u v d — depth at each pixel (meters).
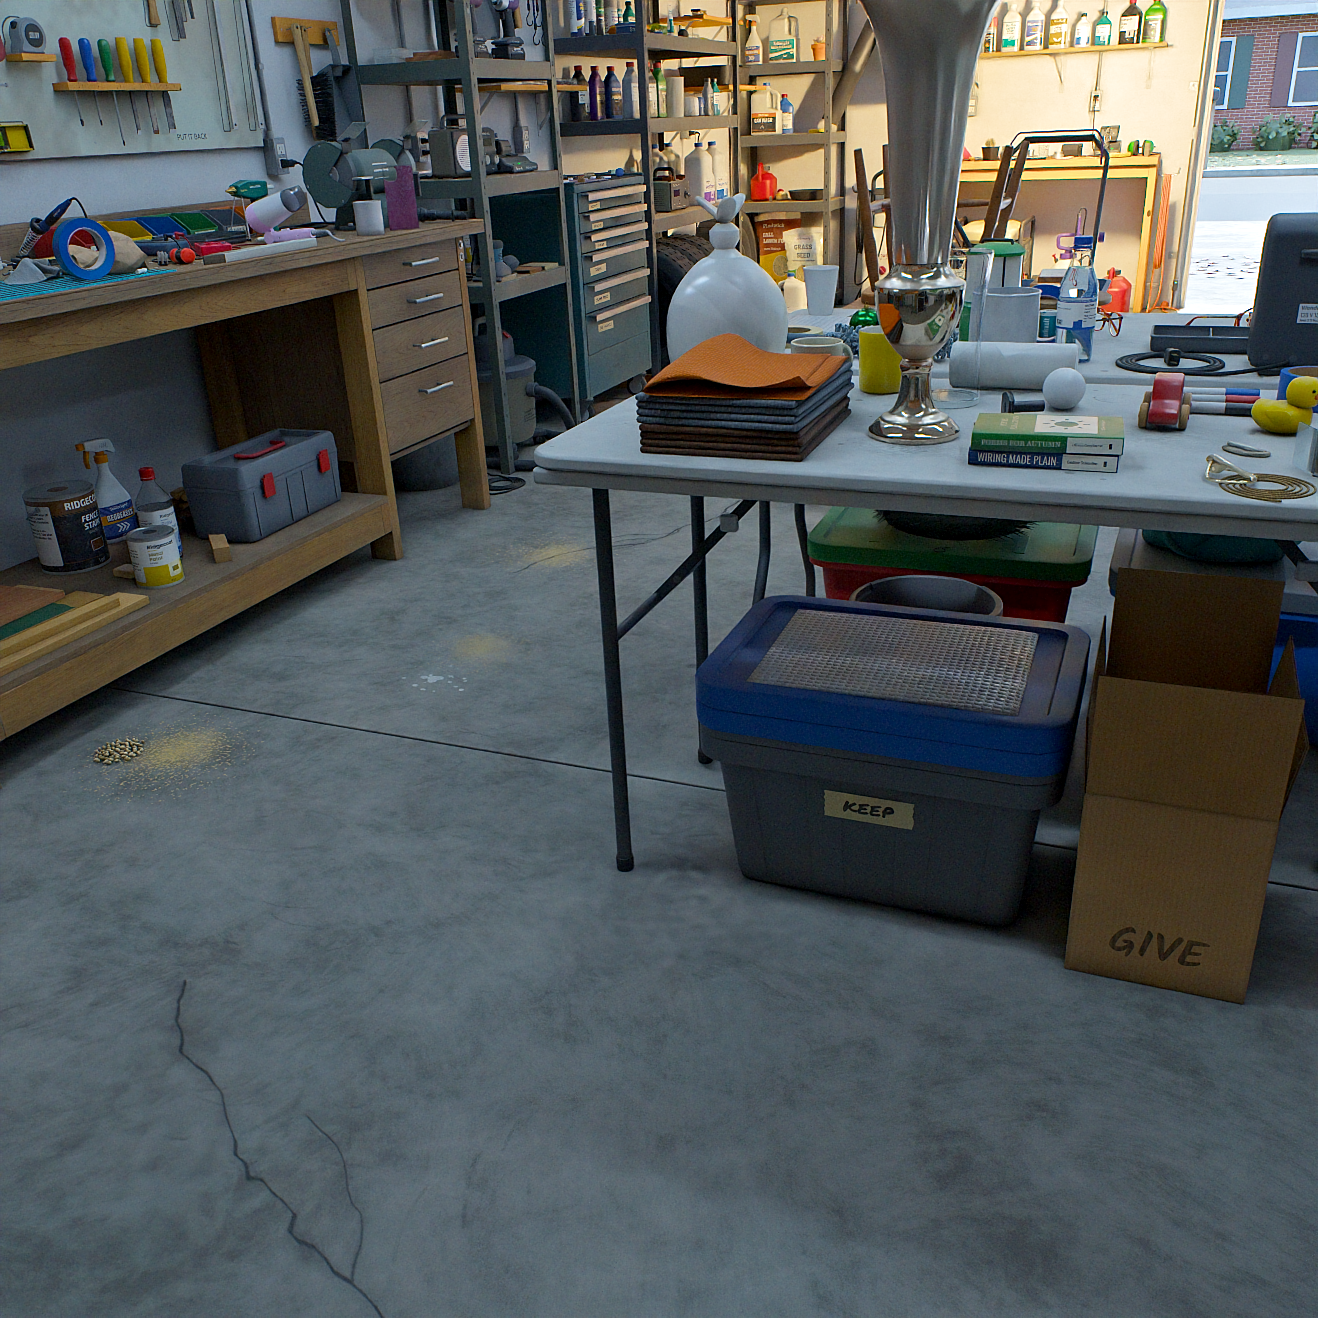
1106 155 5.397
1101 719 1.560
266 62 3.667
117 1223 1.408
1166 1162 1.424
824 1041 1.634
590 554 3.518
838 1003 1.702
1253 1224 1.341
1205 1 6.516
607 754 2.401
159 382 3.428
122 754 2.482
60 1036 1.708
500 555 3.544
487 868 2.050
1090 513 1.406
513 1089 1.577
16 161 2.929
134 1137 1.529
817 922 1.875
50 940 1.916
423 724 2.557
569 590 3.254
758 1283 1.300
